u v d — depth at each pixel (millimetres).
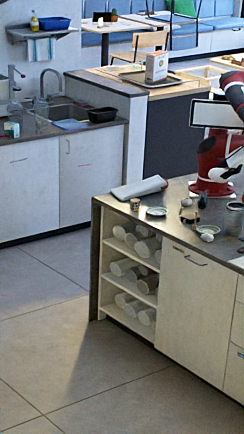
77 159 5100
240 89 3443
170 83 5230
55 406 3759
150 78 5376
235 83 3503
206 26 9882
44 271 4937
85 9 9295
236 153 3446
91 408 3752
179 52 9824
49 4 5220
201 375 3830
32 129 4923
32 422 3654
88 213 5374
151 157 5433
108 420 3679
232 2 10447
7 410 3726
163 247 3724
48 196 5113
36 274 4899
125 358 4119
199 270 3579
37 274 4900
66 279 4852
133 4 9625
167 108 5301
